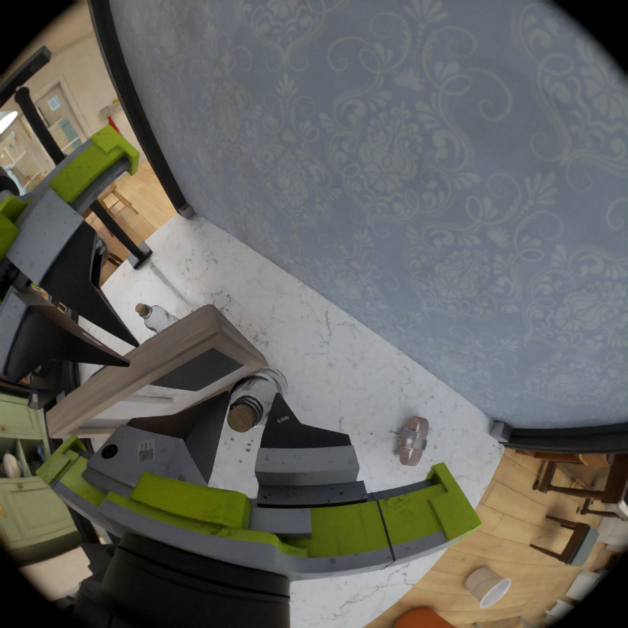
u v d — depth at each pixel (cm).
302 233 23.9
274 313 32.7
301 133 12.7
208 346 13.0
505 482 78.9
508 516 65.8
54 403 21.4
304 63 7.5
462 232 11.3
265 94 10.7
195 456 7.1
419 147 8.9
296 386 28.3
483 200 8.7
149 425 7.0
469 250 11.8
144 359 11.3
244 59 8.2
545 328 10.3
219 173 23.7
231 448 24.3
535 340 11.7
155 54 8.2
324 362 29.9
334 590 14.2
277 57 7.5
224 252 37.6
